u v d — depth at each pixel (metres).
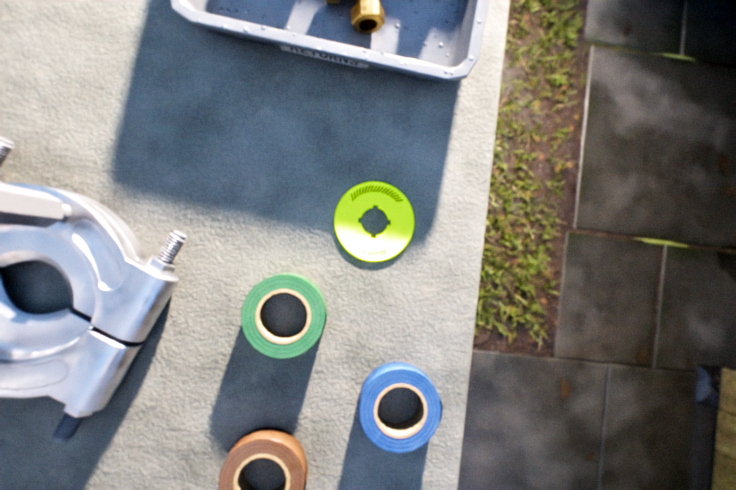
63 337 0.260
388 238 0.294
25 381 0.248
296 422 0.286
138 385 0.279
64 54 0.284
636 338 1.144
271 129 0.293
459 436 0.294
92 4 0.287
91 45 0.286
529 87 1.150
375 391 0.272
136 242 0.278
